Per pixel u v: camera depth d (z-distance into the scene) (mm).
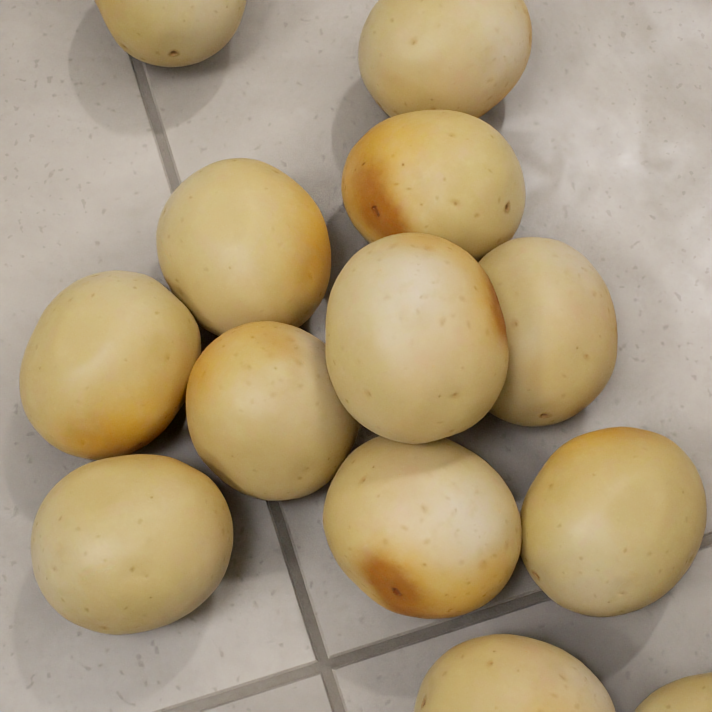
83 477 587
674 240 692
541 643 581
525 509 602
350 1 731
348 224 691
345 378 566
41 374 603
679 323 678
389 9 656
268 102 712
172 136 705
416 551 574
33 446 653
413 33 648
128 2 660
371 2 731
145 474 583
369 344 554
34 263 682
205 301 624
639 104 716
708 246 691
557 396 608
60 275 680
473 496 579
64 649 624
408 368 550
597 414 663
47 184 695
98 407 598
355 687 621
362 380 559
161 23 662
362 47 668
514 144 707
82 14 726
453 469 584
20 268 681
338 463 609
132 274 622
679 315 680
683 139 710
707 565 641
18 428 656
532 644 576
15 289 677
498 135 638
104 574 567
